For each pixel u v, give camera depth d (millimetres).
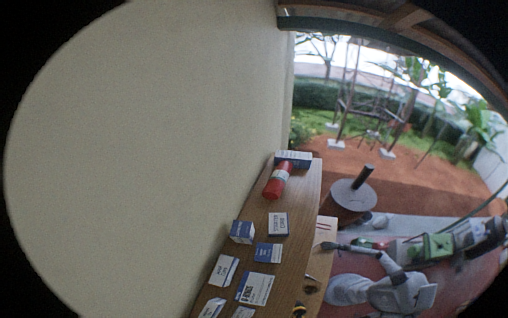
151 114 131
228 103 281
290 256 400
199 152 244
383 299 487
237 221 402
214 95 227
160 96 130
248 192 591
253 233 444
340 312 942
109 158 98
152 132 142
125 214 122
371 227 1995
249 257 397
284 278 340
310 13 282
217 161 312
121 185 117
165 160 175
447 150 4266
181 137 192
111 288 64
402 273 514
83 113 56
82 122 59
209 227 331
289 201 573
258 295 275
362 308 921
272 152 833
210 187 307
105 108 76
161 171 172
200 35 114
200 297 269
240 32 182
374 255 874
